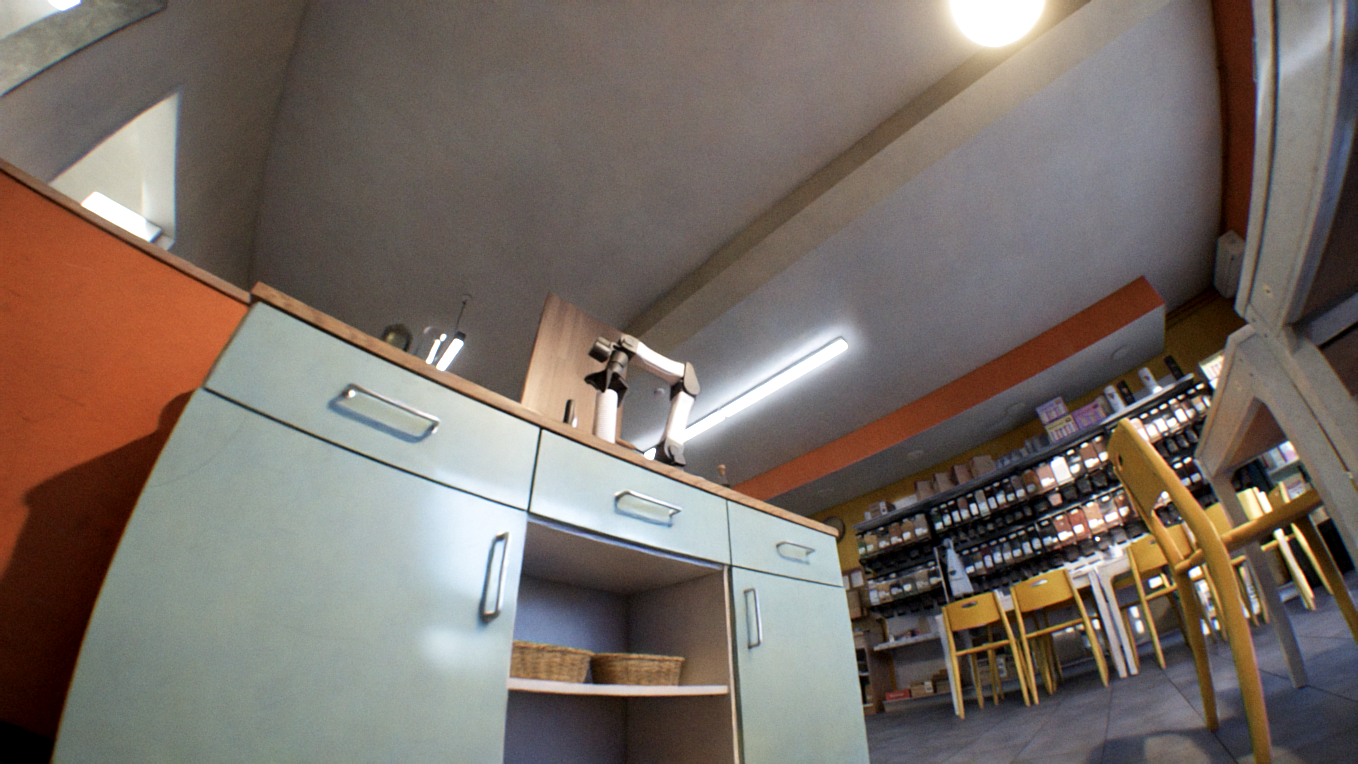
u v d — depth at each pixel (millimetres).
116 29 703
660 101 2412
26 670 326
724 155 2692
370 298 3468
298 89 2078
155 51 933
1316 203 251
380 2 1805
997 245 3190
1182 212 2749
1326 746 275
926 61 2167
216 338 862
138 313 726
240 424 539
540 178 2766
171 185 1484
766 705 994
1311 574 1742
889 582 5104
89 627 289
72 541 483
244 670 408
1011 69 1944
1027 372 3999
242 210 2416
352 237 2980
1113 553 3410
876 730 2676
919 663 4394
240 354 574
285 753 391
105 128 889
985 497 4312
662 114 2475
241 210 2401
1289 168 270
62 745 204
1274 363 495
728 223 3093
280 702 420
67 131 724
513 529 800
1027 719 1718
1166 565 2782
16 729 264
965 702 3360
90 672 268
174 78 1117
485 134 2497
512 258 3258
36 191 556
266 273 3141
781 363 4307
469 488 777
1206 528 610
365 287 3370
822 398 4782
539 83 2285
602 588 1308
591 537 935
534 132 2517
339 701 473
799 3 1974
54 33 542
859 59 2195
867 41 2111
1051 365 3829
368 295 3441
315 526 564
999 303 3691
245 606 446
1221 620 1701
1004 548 3968
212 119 1540
